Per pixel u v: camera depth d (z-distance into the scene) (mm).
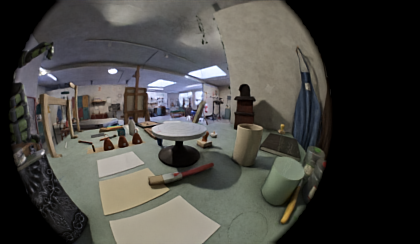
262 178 126
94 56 1643
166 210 111
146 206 118
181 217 95
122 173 208
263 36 325
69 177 118
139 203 122
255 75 532
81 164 195
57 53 660
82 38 816
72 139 469
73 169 156
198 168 215
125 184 168
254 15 260
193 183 181
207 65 3021
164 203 127
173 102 11394
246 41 488
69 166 159
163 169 242
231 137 445
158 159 295
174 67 3390
